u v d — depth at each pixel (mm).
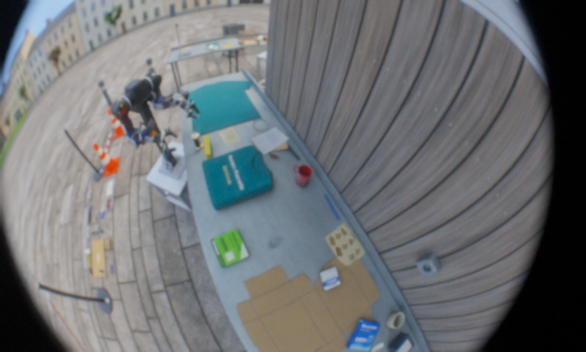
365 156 585
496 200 109
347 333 380
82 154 1139
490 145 135
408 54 305
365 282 540
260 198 816
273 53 1012
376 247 599
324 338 378
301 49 742
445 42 187
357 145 612
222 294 502
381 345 286
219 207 722
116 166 1591
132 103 659
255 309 473
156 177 1139
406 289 408
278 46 925
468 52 136
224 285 530
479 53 107
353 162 658
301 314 464
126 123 662
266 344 365
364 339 328
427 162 339
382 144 495
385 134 478
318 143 868
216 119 1168
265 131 1129
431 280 292
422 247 361
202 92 1405
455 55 176
